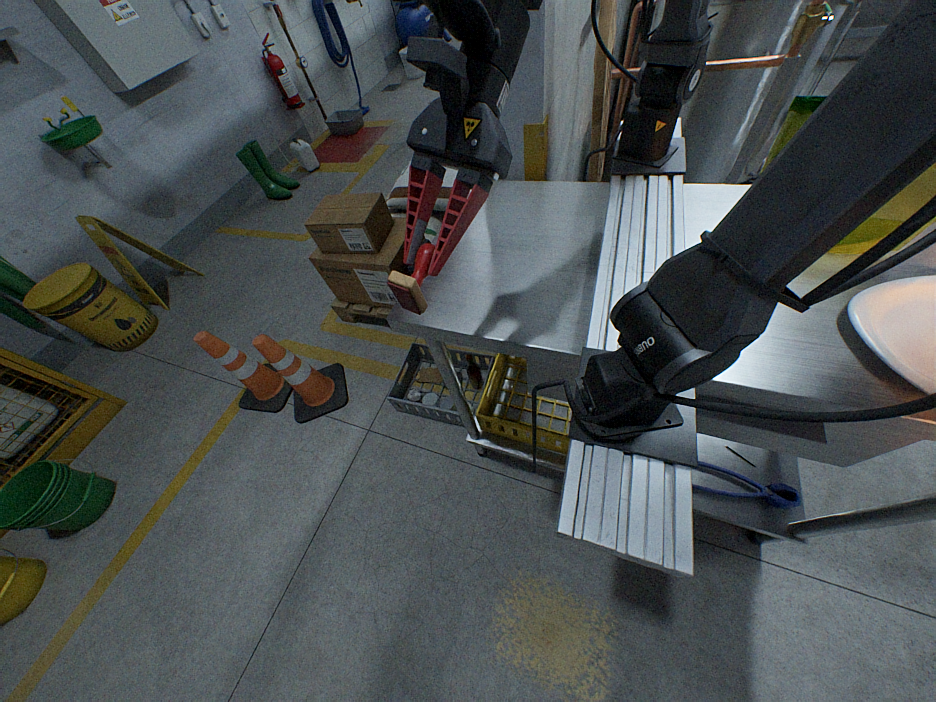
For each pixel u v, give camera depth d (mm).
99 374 2052
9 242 1851
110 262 2158
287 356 1368
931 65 135
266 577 1225
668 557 306
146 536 1402
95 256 2182
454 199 338
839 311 442
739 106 1011
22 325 1954
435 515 1236
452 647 1016
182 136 2484
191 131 2529
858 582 928
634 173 622
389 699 976
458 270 629
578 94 1033
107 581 1326
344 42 3520
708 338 229
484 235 673
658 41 504
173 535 1382
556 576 1066
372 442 1450
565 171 1095
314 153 3349
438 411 1334
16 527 1281
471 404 1451
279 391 1678
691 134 1109
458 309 573
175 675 1107
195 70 2476
